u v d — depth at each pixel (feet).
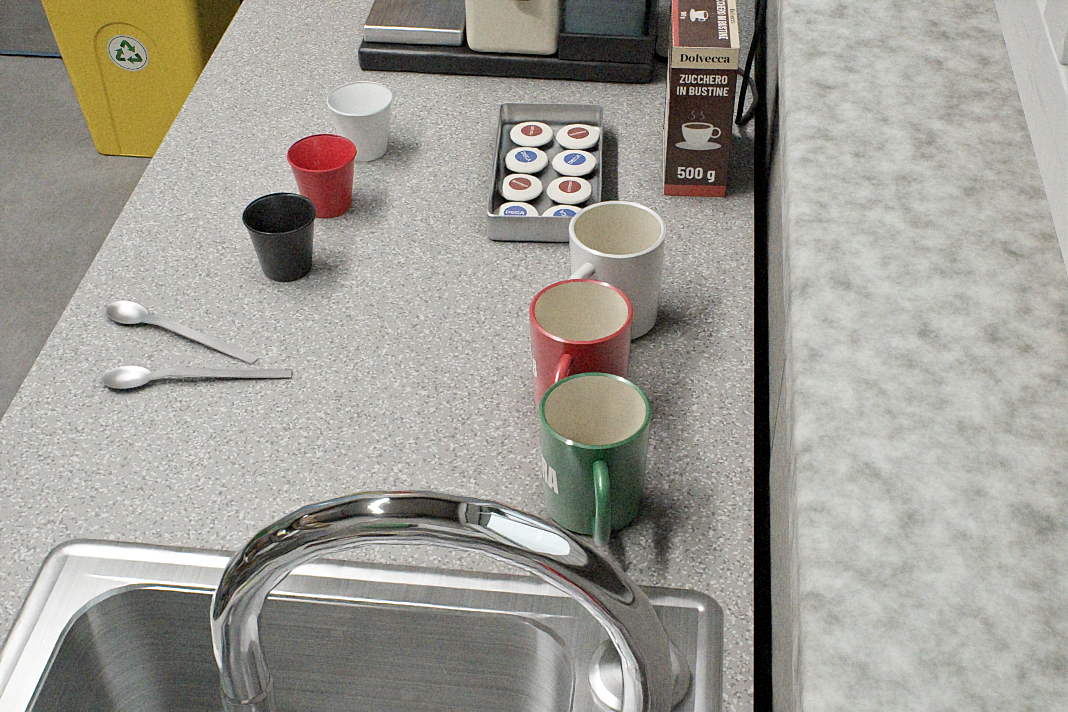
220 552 3.408
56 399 3.841
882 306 2.014
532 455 3.663
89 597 3.315
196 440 3.717
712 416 3.766
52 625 3.254
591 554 1.953
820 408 1.857
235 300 4.156
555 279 4.216
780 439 3.461
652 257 3.825
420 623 3.308
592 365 3.568
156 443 3.710
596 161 4.676
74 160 10.126
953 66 2.518
